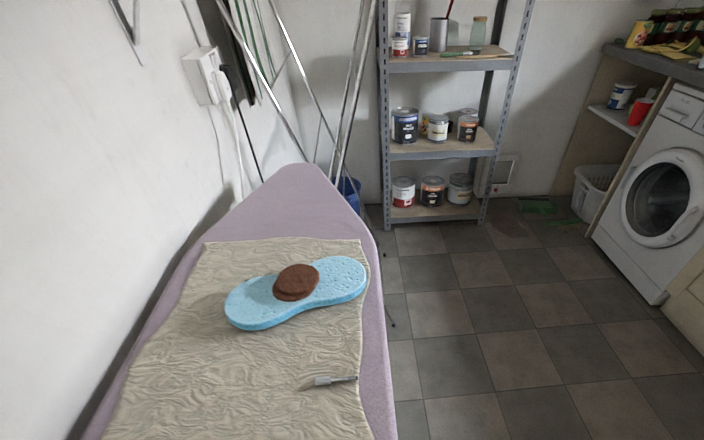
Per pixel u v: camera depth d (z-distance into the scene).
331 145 2.050
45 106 0.387
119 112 0.498
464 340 1.538
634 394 1.349
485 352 1.492
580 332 1.570
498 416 1.285
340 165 0.991
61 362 0.378
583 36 1.776
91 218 0.431
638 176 1.639
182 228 0.637
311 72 1.761
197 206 0.701
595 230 2.029
